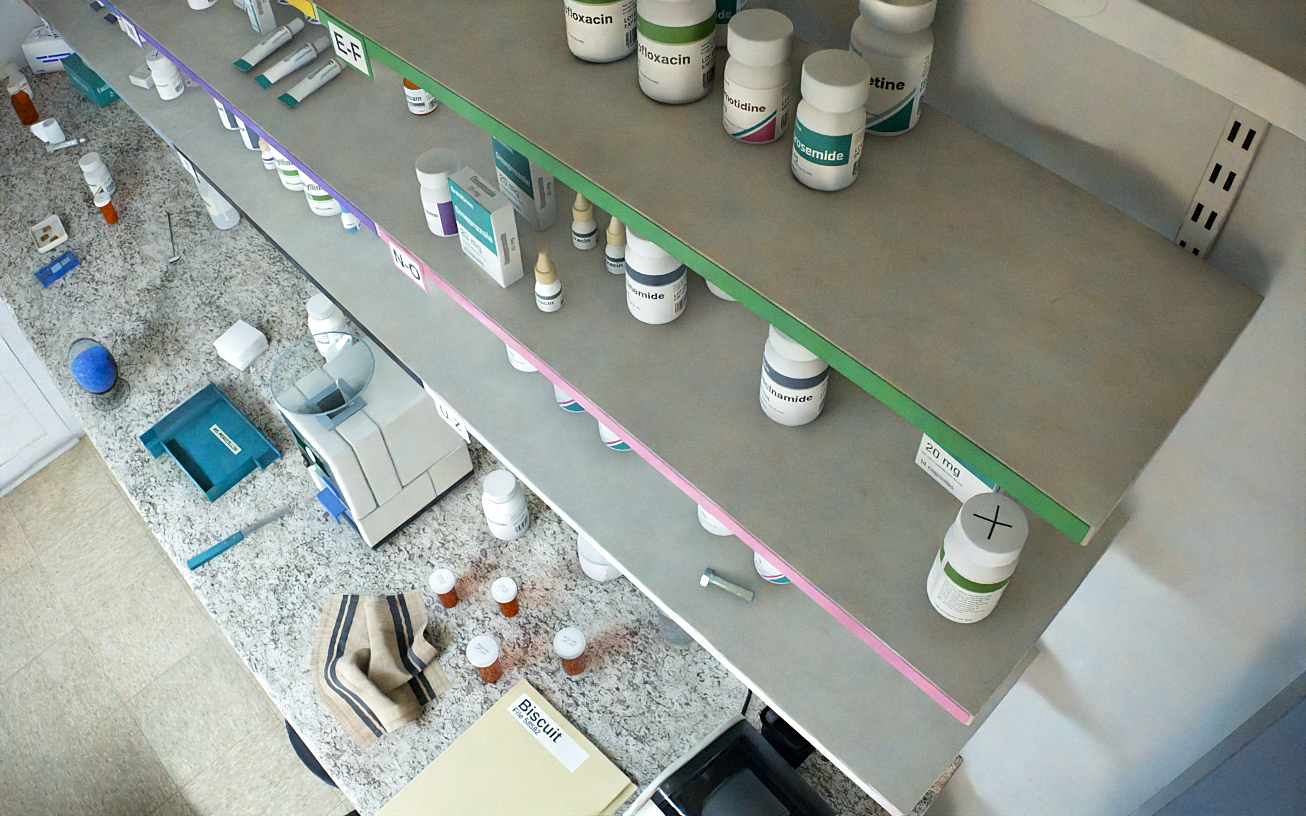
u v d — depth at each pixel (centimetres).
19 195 226.0
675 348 91.8
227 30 130.5
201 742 236.1
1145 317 57.7
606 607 155.5
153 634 254.4
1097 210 63.5
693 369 90.2
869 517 80.3
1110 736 101.5
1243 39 30.4
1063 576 76.2
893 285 59.7
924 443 80.7
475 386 123.7
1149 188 62.6
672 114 70.7
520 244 100.9
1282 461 66.1
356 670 144.5
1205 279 59.5
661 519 111.3
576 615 154.8
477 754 140.9
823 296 59.3
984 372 55.4
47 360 191.7
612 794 136.8
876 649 74.9
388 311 132.1
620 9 71.5
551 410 121.1
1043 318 57.8
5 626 256.0
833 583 76.8
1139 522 81.0
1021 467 51.5
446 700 146.8
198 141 158.0
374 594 157.9
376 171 109.2
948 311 58.3
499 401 122.2
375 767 140.7
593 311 94.9
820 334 57.6
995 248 61.5
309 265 138.2
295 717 145.5
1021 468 51.5
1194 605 81.1
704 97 71.8
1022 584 76.0
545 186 98.2
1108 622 91.4
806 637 102.1
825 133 61.3
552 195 99.6
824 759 139.5
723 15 73.3
